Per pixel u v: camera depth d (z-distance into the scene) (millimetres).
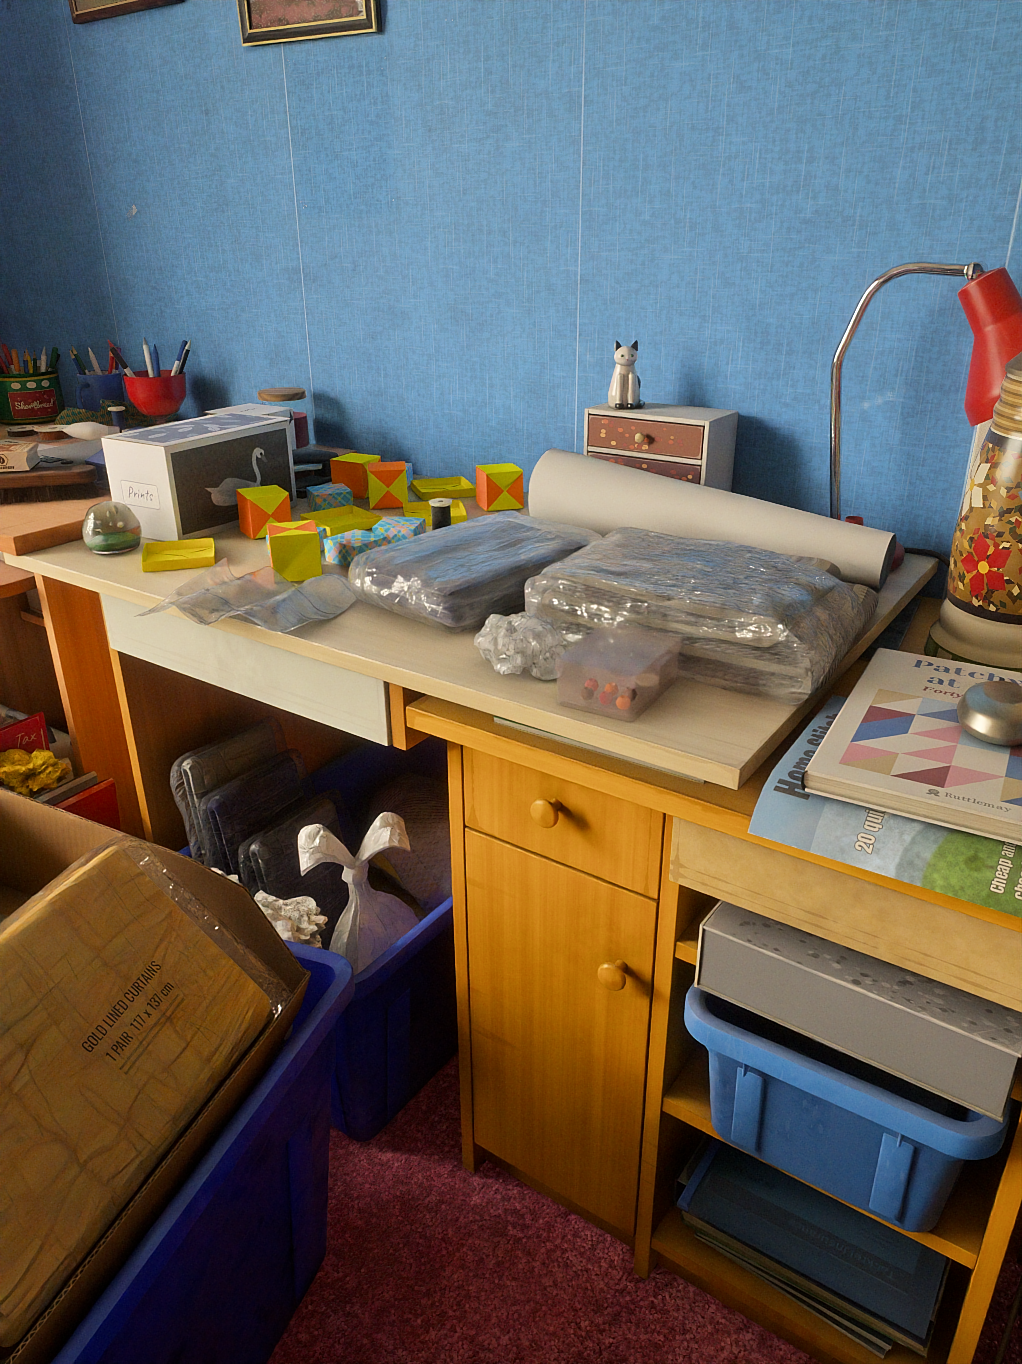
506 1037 1103
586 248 1303
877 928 745
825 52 1066
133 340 1905
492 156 1335
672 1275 1124
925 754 707
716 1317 1079
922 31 1010
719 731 768
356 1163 1261
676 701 817
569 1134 1099
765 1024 1067
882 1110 784
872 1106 788
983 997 714
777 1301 1015
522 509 1385
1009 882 619
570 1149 1107
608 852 917
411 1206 1205
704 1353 1045
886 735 735
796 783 707
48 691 2018
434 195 1408
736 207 1175
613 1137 1056
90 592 1345
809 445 1224
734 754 734
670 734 764
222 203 1648
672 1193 1113
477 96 1317
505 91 1292
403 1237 1169
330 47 1422
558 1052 1060
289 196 1560
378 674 903
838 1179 873
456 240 1413
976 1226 863
